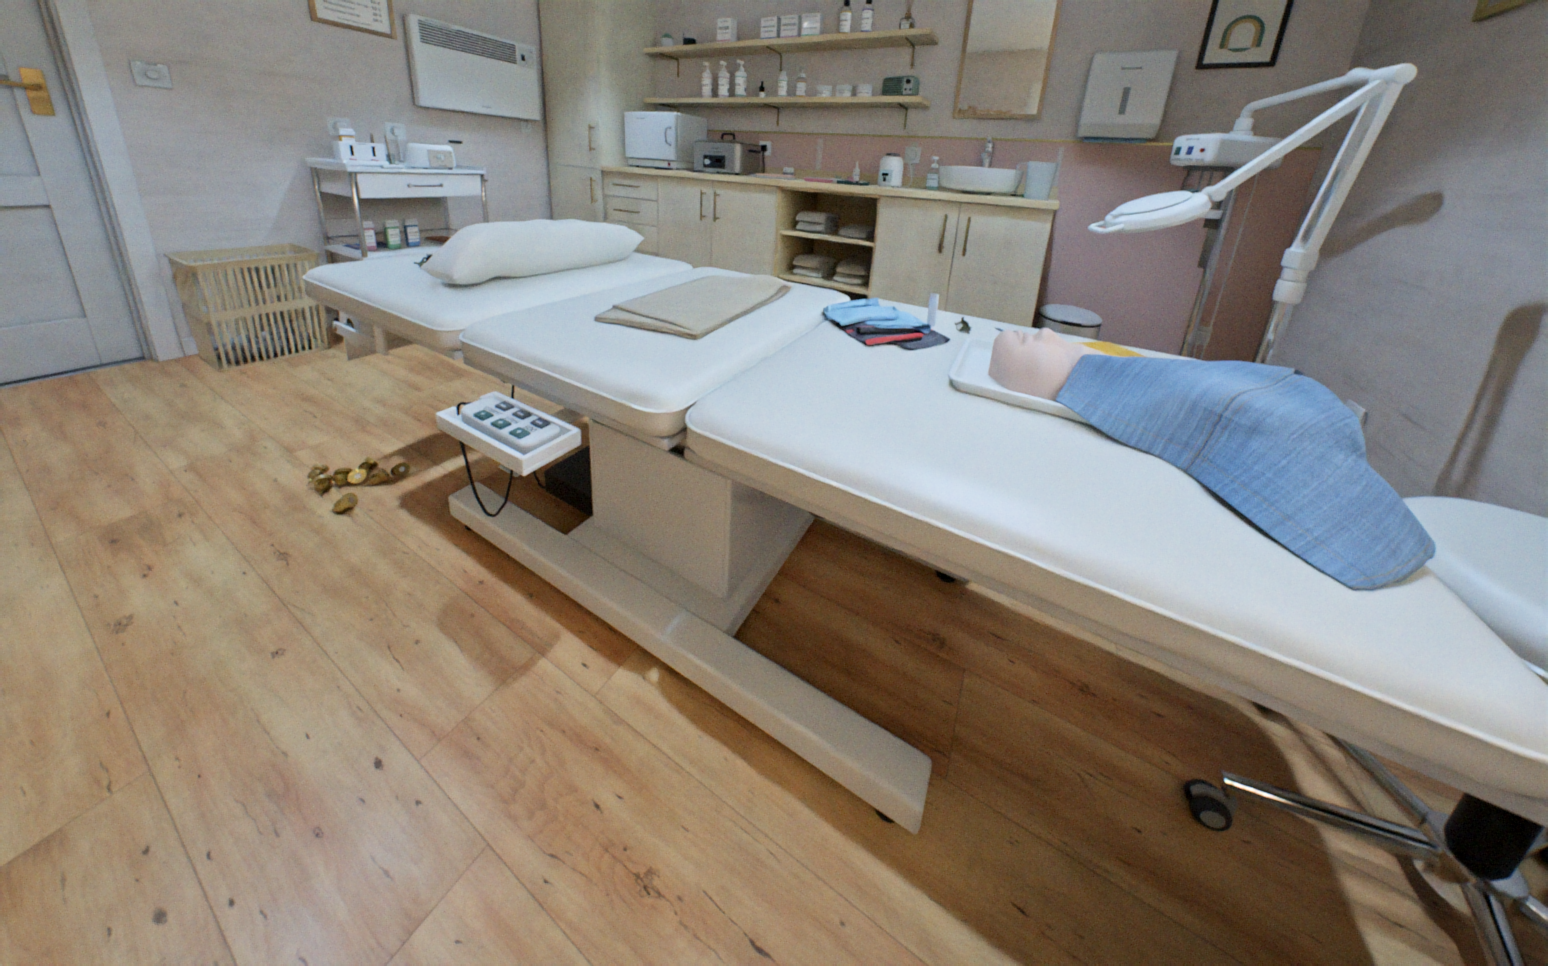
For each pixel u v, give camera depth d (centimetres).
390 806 65.6
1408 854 60.4
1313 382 52.8
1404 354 121.6
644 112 283.7
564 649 87.9
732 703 76.9
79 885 57.1
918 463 49.9
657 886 60.0
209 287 190.2
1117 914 60.3
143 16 169.1
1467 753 30.2
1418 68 136.0
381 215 240.1
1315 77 174.2
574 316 87.3
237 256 199.0
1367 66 159.3
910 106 239.4
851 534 120.6
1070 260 222.4
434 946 54.4
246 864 59.6
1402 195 132.7
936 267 205.1
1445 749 30.7
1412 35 140.9
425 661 84.3
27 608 88.8
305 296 195.9
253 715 74.8
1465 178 113.8
